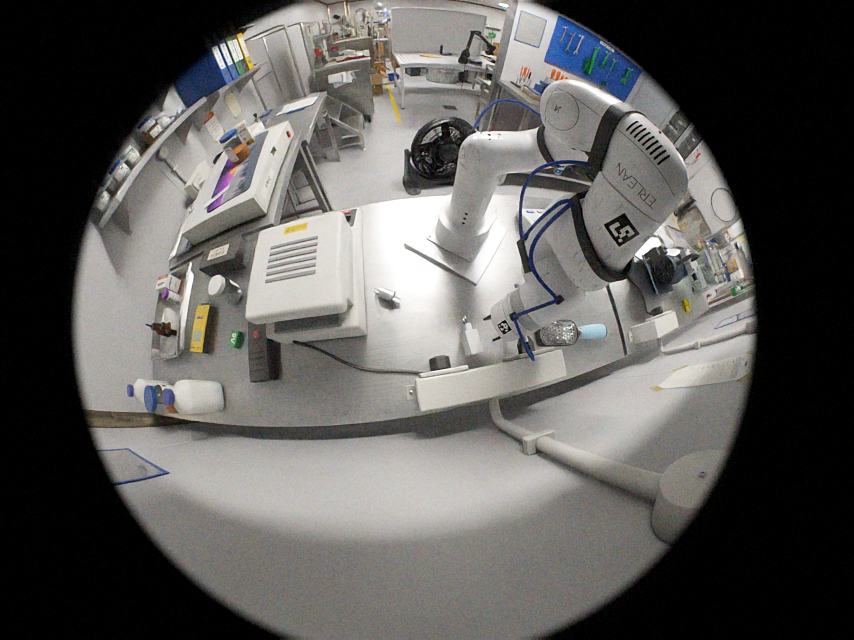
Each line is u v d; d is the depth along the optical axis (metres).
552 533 0.084
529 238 0.272
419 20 1.053
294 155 0.671
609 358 0.462
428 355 0.464
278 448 0.379
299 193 1.606
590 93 0.073
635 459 0.112
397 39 1.410
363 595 0.057
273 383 0.442
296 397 0.436
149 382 0.328
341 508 0.166
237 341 0.453
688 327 0.611
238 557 0.061
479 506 0.147
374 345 0.468
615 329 0.483
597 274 0.172
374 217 0.552
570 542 0.068
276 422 0.420
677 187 0.059
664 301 0.515
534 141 0.255
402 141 1.794
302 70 1.499
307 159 0.921
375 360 0.460
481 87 1.290
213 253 0.462
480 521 0.125
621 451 0.138
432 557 0.092
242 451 0.330
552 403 0.436
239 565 0.053
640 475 0.074
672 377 0.226
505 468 0.209
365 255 0.522
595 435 0.202
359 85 1.403
